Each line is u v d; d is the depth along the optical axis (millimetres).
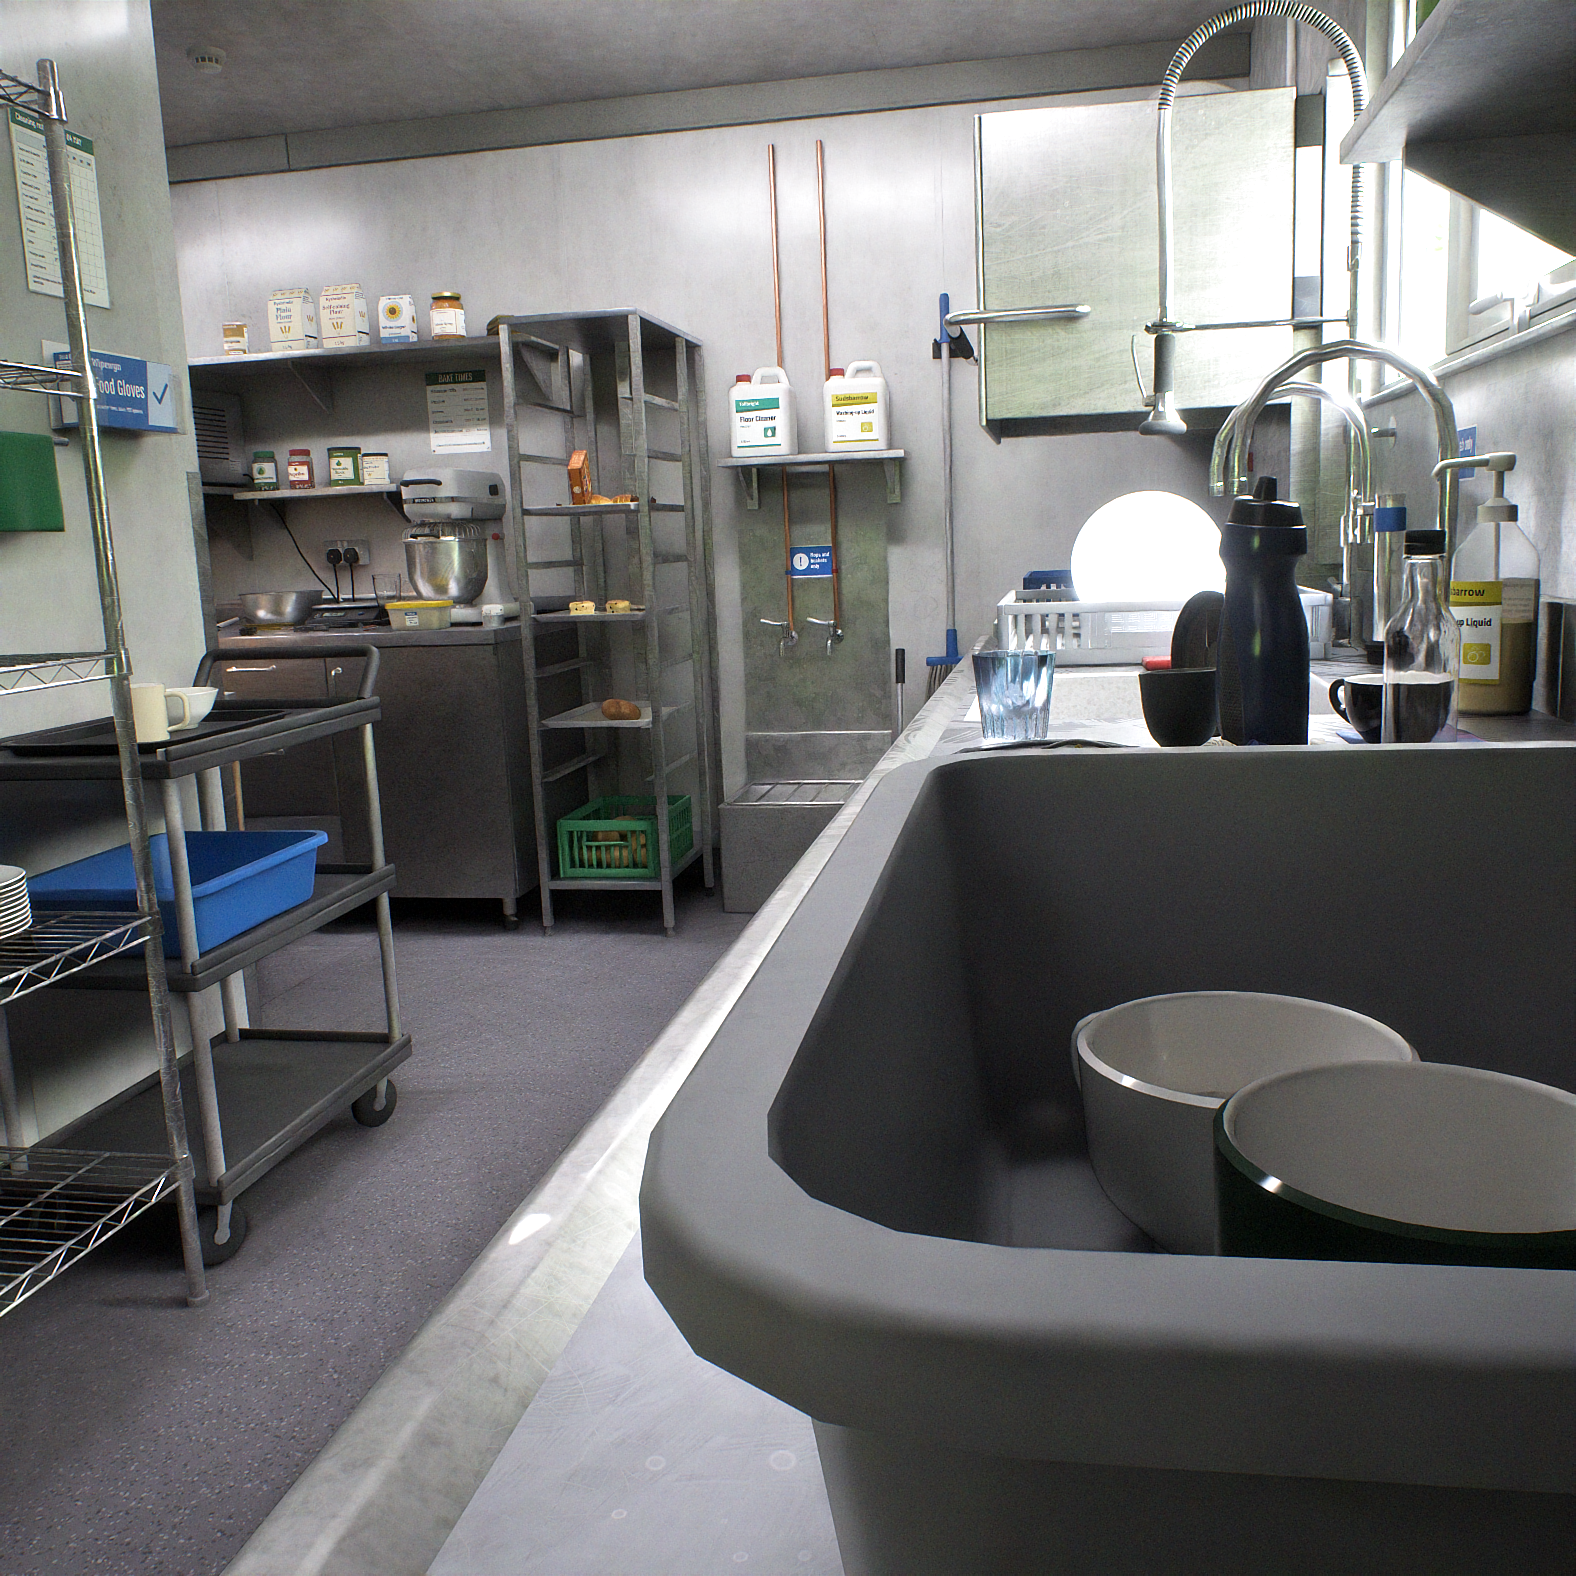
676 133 4347
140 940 2012
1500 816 477
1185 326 2284
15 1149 2170
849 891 321
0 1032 2238
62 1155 2128
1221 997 445
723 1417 350
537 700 4017
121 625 1971
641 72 4110
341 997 3621
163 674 2757
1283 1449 140
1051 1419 143
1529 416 1601
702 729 4403
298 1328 2067
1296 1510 161
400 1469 321
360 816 4117
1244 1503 162
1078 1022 459
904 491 4413
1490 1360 136
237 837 2619
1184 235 2588
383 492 4560
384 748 4064
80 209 2522
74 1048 2499
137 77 2684
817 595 4519
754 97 4249
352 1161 2634
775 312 4361
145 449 2706
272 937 2339
